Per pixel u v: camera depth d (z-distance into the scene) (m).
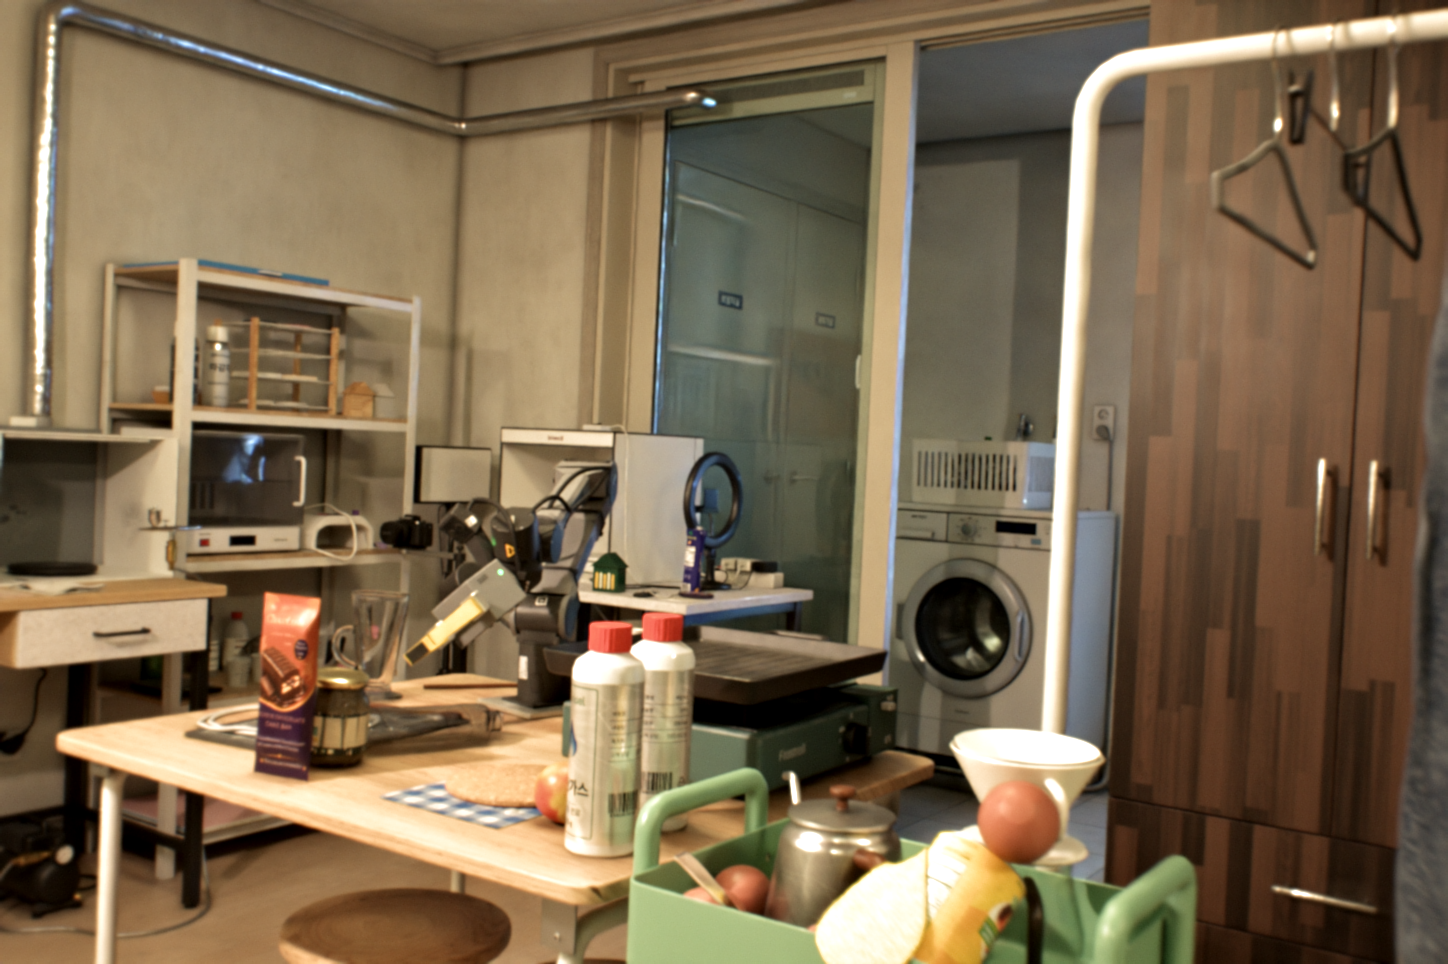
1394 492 2.320
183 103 3.595
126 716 3.549
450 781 1.438
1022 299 4.983
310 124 3.935
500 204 4.333
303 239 3.935
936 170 5.185
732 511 3.629
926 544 4.532
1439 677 0.999
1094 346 4.827
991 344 5.050
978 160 5.087
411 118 4.144
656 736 1.315
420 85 4.273
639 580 3.605
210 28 3.650
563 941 1.195
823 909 1.079
